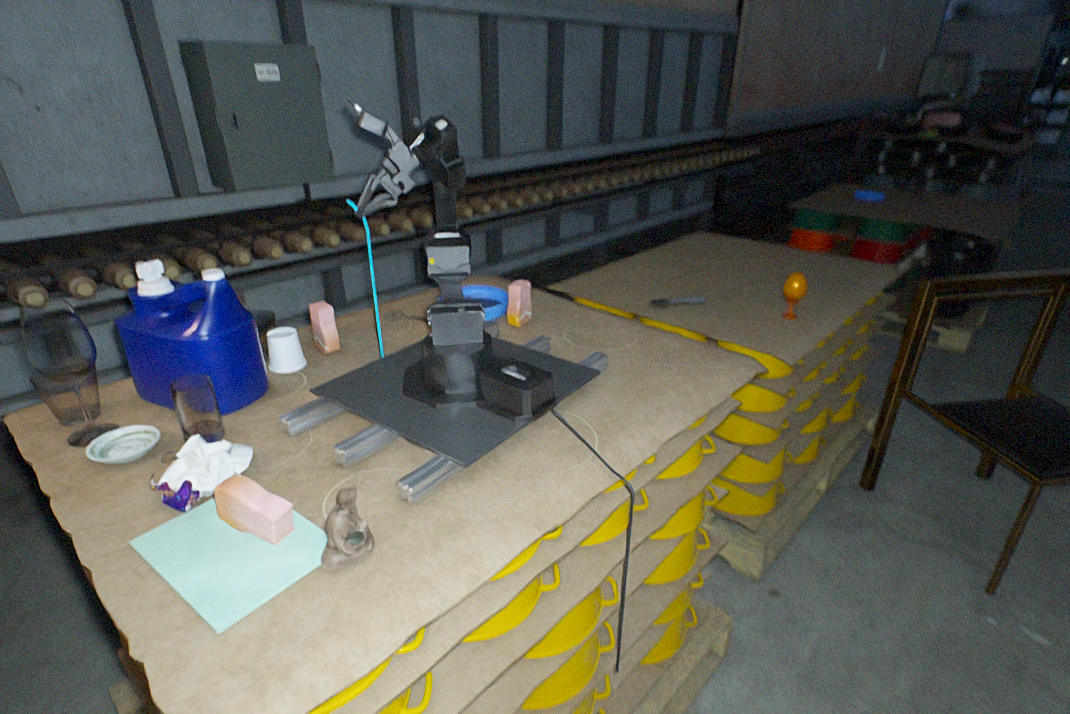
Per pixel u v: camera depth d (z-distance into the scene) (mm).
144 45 1770
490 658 895
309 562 742
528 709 1104
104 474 910
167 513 831
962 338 3441
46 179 1749
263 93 1868
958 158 4490
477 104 2786
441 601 713
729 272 2313
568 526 979
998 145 4455
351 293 2590
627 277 2254
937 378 3184
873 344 3571
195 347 991
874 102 6540
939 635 1749
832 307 1977
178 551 760
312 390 1069
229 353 1028
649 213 4154
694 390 1154
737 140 5630
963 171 4942
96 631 1749
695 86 3983
